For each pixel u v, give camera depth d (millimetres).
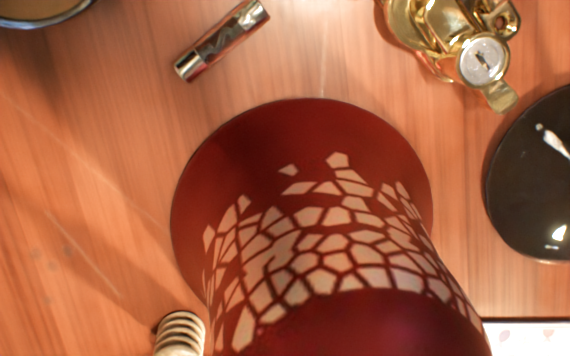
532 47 208
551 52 209
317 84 203
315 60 200
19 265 216
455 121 215
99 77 194
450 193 226
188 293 229
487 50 180
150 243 219
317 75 202
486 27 198
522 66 210
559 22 205
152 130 203
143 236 217
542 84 213
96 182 207
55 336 229
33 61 190
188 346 210
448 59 185
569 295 251
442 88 209
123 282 223
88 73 193
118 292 225
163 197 212
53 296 222
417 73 206
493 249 238
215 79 199
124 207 212
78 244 215
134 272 222
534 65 210
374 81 205
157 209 214
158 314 231
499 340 253
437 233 232
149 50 193
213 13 191
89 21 187
